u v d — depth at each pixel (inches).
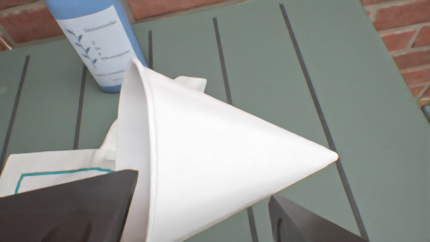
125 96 5.32
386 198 11.02
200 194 3.61
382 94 13.09
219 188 3.81
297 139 5.12
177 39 16.67
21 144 14.80
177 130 3.52
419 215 10.58
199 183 3.58
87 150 13.65
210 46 16.03
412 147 11.78
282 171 4.63
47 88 16.38
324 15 15.85
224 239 11.19
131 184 3.80
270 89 14.11
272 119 13.33
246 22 16.48
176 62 15.85
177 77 15.34
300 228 3.50
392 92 13.06
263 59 15.05
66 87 16.20
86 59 13.44
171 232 3.65
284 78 14.29
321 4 16.27
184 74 15.37
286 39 15.45
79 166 13.18
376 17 24.63
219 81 14.80
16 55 18.12
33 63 17.54
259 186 4.37
